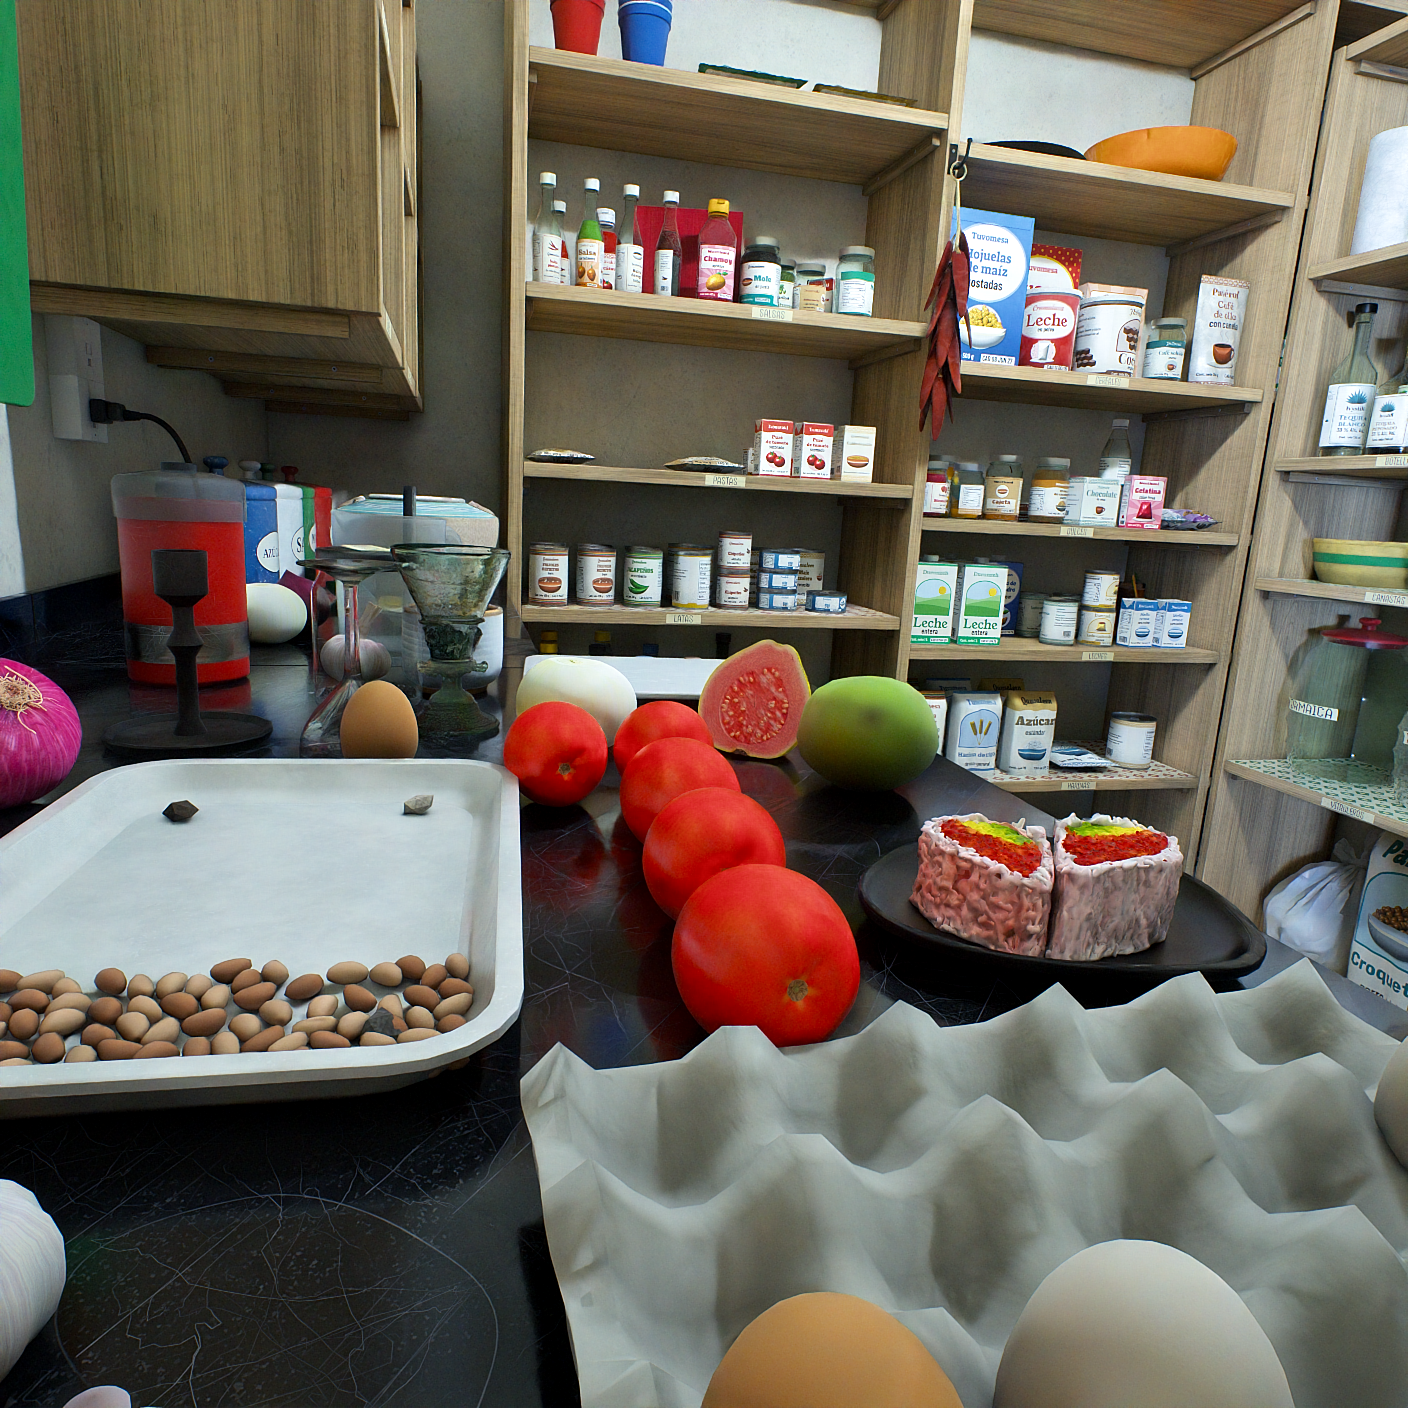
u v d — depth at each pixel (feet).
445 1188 0.764
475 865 1.378
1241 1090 0.856
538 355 6.566
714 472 6.081
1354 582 6.351
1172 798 7.484
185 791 1.600
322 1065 0.796
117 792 1.521
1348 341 6.600
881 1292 0.623
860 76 6.680
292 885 1.289
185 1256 0.684
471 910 1.229
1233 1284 0.651
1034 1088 0.866
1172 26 6.621
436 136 6.140
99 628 3.192
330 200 2.705
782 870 0.971
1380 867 6.362
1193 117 7.273
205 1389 0.585
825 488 6.041
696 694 2.501
